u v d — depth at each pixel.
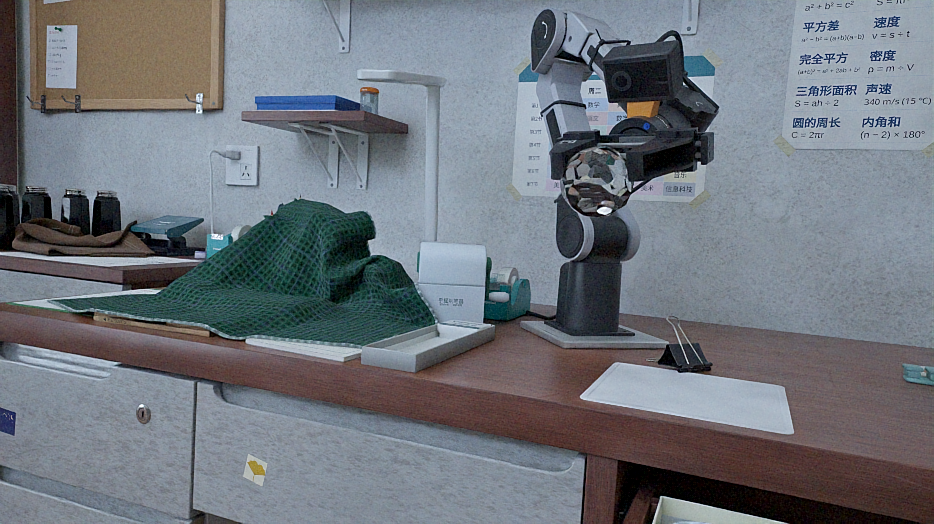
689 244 1.082
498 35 1.195
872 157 0.977
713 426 0.506
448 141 1.245
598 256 0.821
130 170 1.574
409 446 0.609
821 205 1.006
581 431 0.538
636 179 0.549
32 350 0.835
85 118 1.623
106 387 0.763
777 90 1.022
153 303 0.836
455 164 1.241
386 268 0.920
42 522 0.816
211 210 1.379
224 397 0.711
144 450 0.744
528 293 1.033
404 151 1.283
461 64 1.226
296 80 1.375
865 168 0.981
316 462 0.652
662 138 0.594
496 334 0.843
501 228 1.211
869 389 0.664
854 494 0.464
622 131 0.647
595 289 0.822
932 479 0.446
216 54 1.431
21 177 1.725
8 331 0.817
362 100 1.314
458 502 0.592
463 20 1.221
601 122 1.128
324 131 1.291
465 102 1.227
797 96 1.010
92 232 1.450
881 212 0.976
